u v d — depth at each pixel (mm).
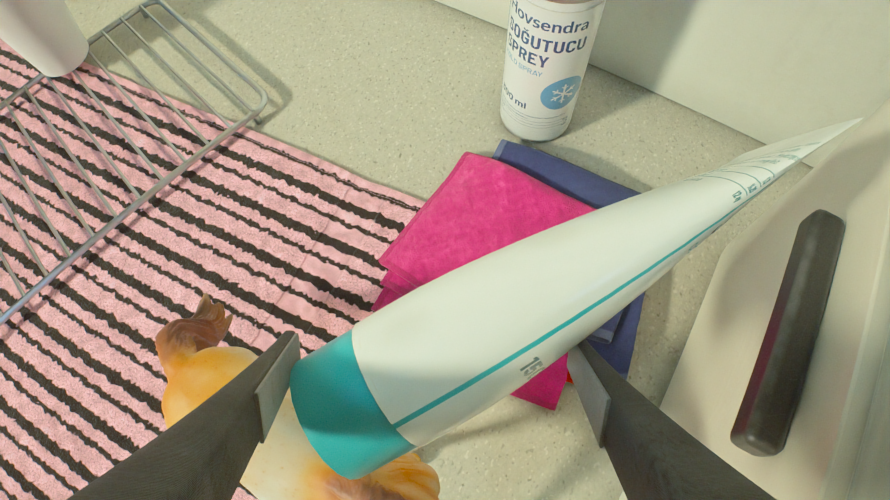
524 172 366
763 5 303
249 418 114
